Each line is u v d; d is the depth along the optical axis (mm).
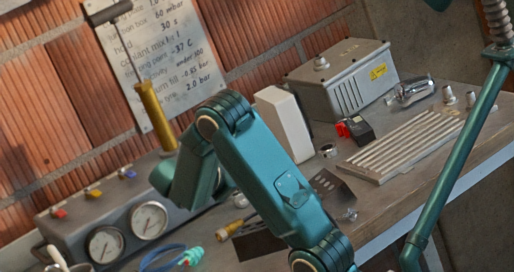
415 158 2089
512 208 3011
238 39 2423
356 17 2607
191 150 1491
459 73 2812
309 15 2528
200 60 2369
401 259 1566
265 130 1477
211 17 2374
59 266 1910
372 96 2398
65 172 2229
